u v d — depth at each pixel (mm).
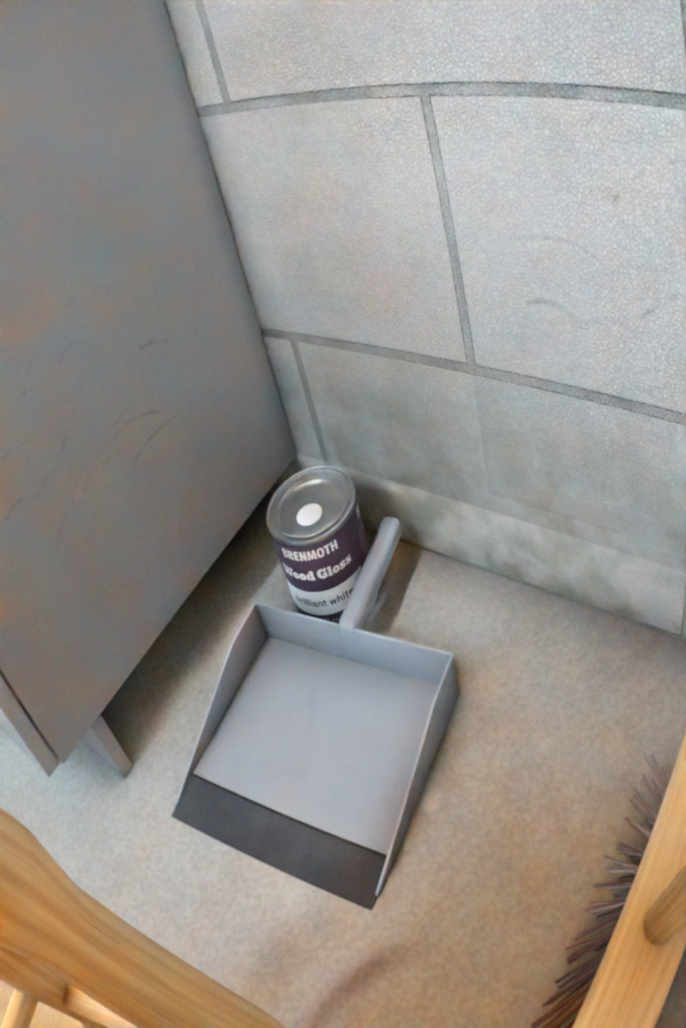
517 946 570
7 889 185
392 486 864
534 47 472
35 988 414
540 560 778
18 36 529
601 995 413
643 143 463
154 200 690
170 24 651
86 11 574
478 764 695
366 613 797
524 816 645
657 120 445
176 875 704
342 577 810
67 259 627
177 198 712
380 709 764
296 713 790
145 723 842
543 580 793
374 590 808
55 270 619
